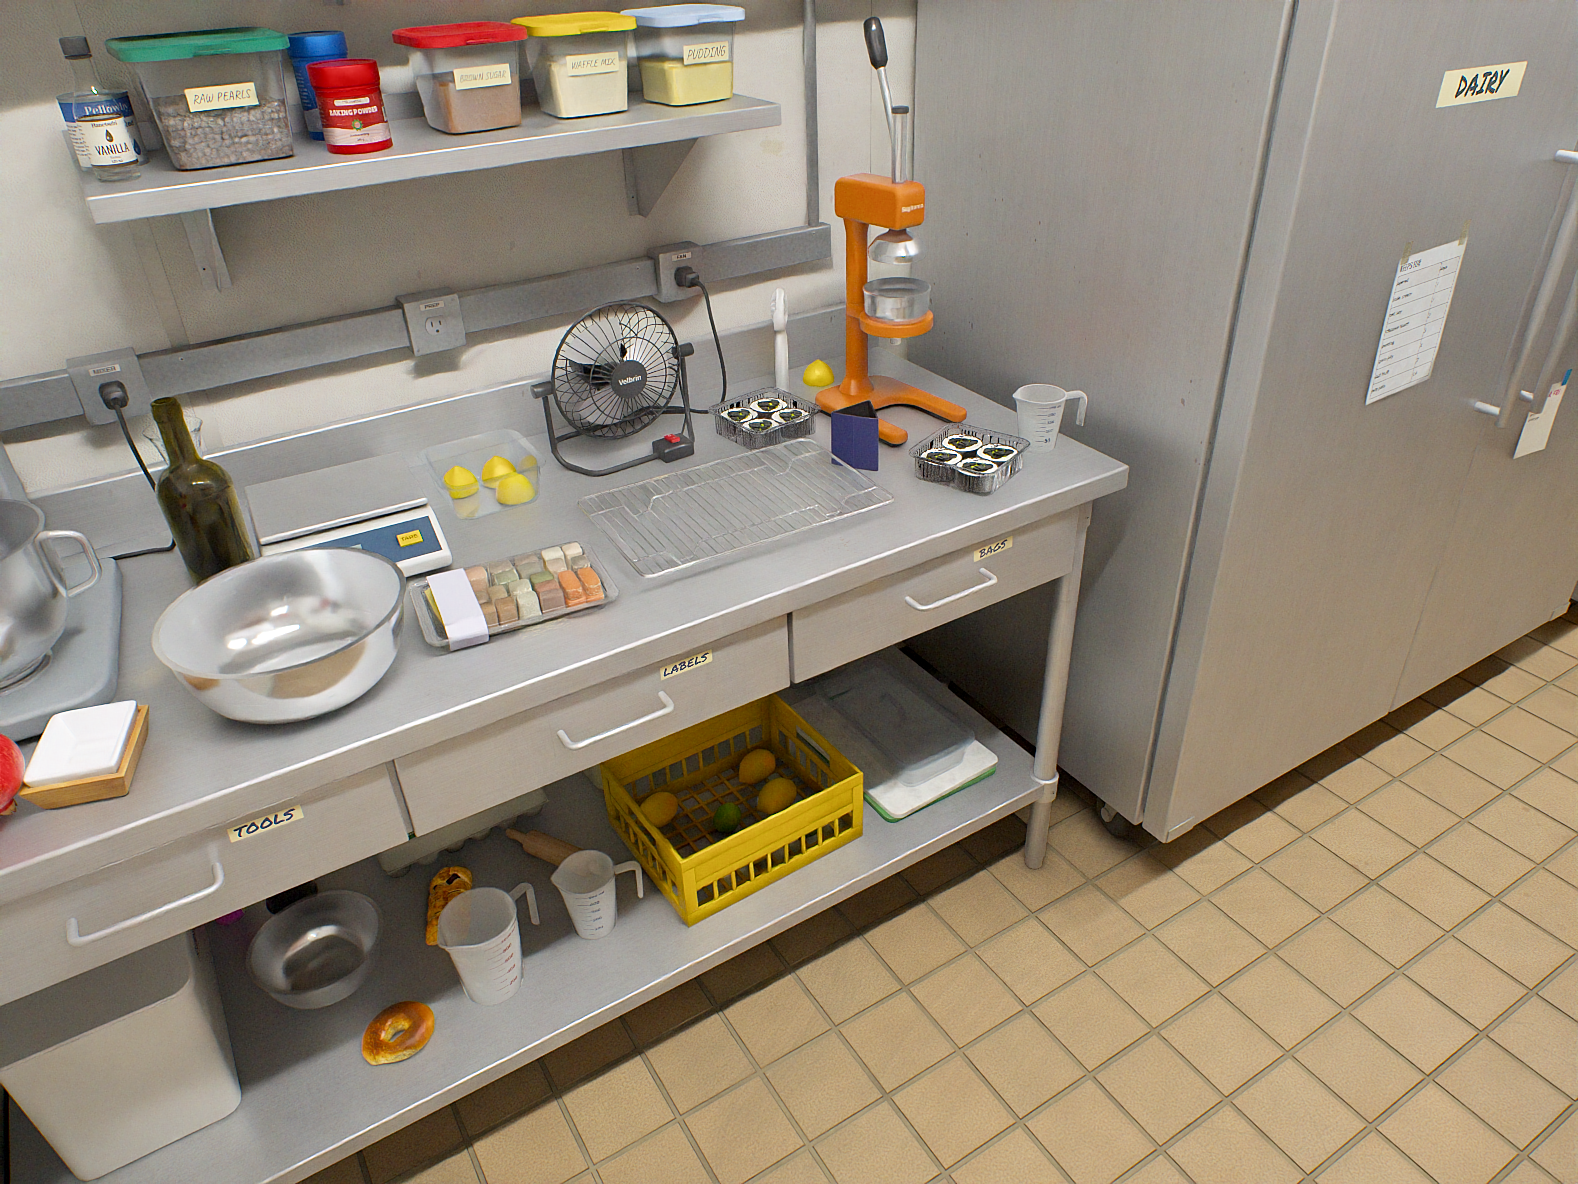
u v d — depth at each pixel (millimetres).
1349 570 1959
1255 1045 1857
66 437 1544
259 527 1479
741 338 2030
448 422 1803
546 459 1812
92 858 1105
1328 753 2468
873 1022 1920
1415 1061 1822
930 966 2016
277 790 1181
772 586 1455
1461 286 1736
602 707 1386
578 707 1365
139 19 1383
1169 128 1559
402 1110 1551
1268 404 1597
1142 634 1923
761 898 1856
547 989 1715
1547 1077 1790
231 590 1333
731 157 1889
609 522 1621
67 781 1117
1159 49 1533
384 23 1526
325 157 1358
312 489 1571
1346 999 1927
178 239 1510
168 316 1543
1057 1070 1831
